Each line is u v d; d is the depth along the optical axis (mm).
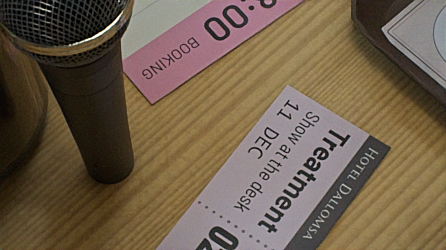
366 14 598
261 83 591
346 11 608
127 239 556
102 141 523
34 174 573
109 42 435
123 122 523
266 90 589
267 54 598
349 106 584
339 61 595
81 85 468
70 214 563
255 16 607
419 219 556
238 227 556
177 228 557
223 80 593
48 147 579
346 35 602
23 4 413
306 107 583
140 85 591
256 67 595
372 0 601
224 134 579
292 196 562
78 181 571
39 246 556
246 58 598
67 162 575
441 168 567
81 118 500
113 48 460
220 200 562
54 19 414
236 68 595
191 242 553
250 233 554
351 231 554
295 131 577
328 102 585
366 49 598
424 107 582
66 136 582
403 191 562
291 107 583
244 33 602
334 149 572
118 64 476
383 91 587
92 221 561
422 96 585
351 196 561
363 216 558
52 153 578
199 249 552
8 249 556
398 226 555
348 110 583
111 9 422
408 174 566
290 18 607
